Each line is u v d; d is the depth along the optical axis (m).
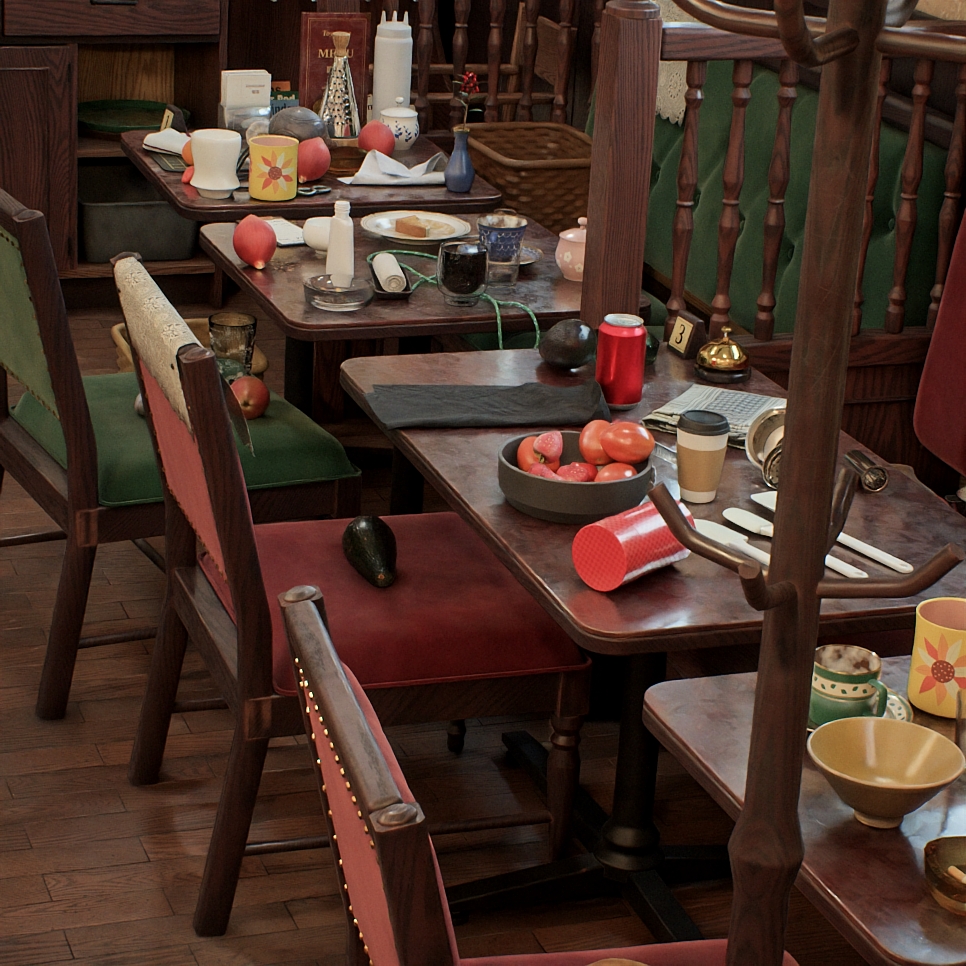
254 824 3.594
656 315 4.691
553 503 2.990
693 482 3.085
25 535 4.254
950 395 3.858
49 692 3.855
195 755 3.789
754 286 4.455
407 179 4.573
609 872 3.399
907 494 3.174
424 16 5.054
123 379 4.168
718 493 3.138
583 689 3.342
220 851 3.257
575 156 5.046
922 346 3.972
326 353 5.213
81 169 6.201
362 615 3.293
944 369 3.877
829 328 1.516
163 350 3.158
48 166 5.729
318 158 4.537
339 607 3.314
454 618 3.308
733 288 4.533
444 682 3.267
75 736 3.825
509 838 3.598
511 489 3.024
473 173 4.552
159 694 3.643
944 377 3.877
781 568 1.575
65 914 3.330
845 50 1.435
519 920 3.382
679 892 3.478
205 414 3.037
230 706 3.284
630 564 2.784
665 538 2.832
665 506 1.609
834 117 1.473
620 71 3.620
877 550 2.961
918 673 2.552
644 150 3.677
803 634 1.587
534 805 3.698
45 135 5.707
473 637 3.288
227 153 4.368
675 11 4.862
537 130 5.106
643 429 3.055
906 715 2.508
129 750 3.791
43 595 4.327
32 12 5.601
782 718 1.606
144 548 4.239
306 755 3.809
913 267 4.004
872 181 3.848
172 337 3.074
